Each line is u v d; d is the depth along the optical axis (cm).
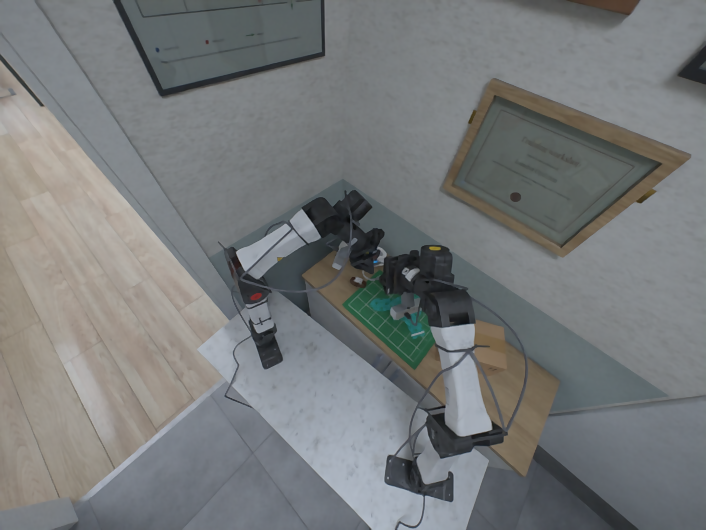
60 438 128.8
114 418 135.5
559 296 74.4
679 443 76.0
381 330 95.9
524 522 127.2
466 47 55.2
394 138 80.9
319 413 81.0
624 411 80.2
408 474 73.6
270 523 118.6
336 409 82.1
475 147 65.5
